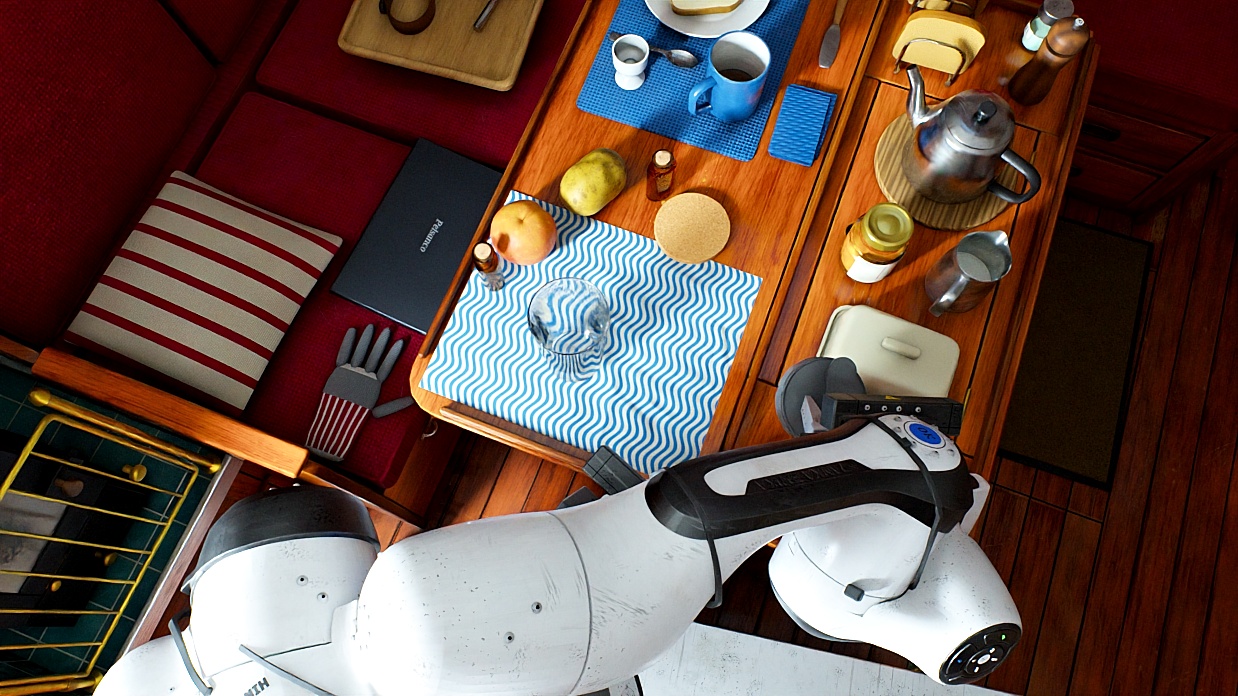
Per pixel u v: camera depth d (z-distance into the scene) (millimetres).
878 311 1021
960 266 999
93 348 1333
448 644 430
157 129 1425
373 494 1351
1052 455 1765
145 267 1312
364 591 460
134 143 1386
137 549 1198
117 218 1410
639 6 1224
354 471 1328
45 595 1156
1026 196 1055
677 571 490
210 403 1299
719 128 1162
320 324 1382
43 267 1301
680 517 495
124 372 1376
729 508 501
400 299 1383
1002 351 1060
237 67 1538
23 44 1160
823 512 532
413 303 1384
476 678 439
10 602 1075
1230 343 1850
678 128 1162
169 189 1386
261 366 1313
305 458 1137
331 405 1326
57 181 1271
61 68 1221
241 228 1337
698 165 1148
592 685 486
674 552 491
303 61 1546
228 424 1147
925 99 1178
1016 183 1129
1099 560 1712
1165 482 1759
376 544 537
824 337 1061
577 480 1761
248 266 1311
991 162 1040
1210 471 1766
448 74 1442
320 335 1377
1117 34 1559
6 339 1151
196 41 1482
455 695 442
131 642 1229
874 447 573
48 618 1181
